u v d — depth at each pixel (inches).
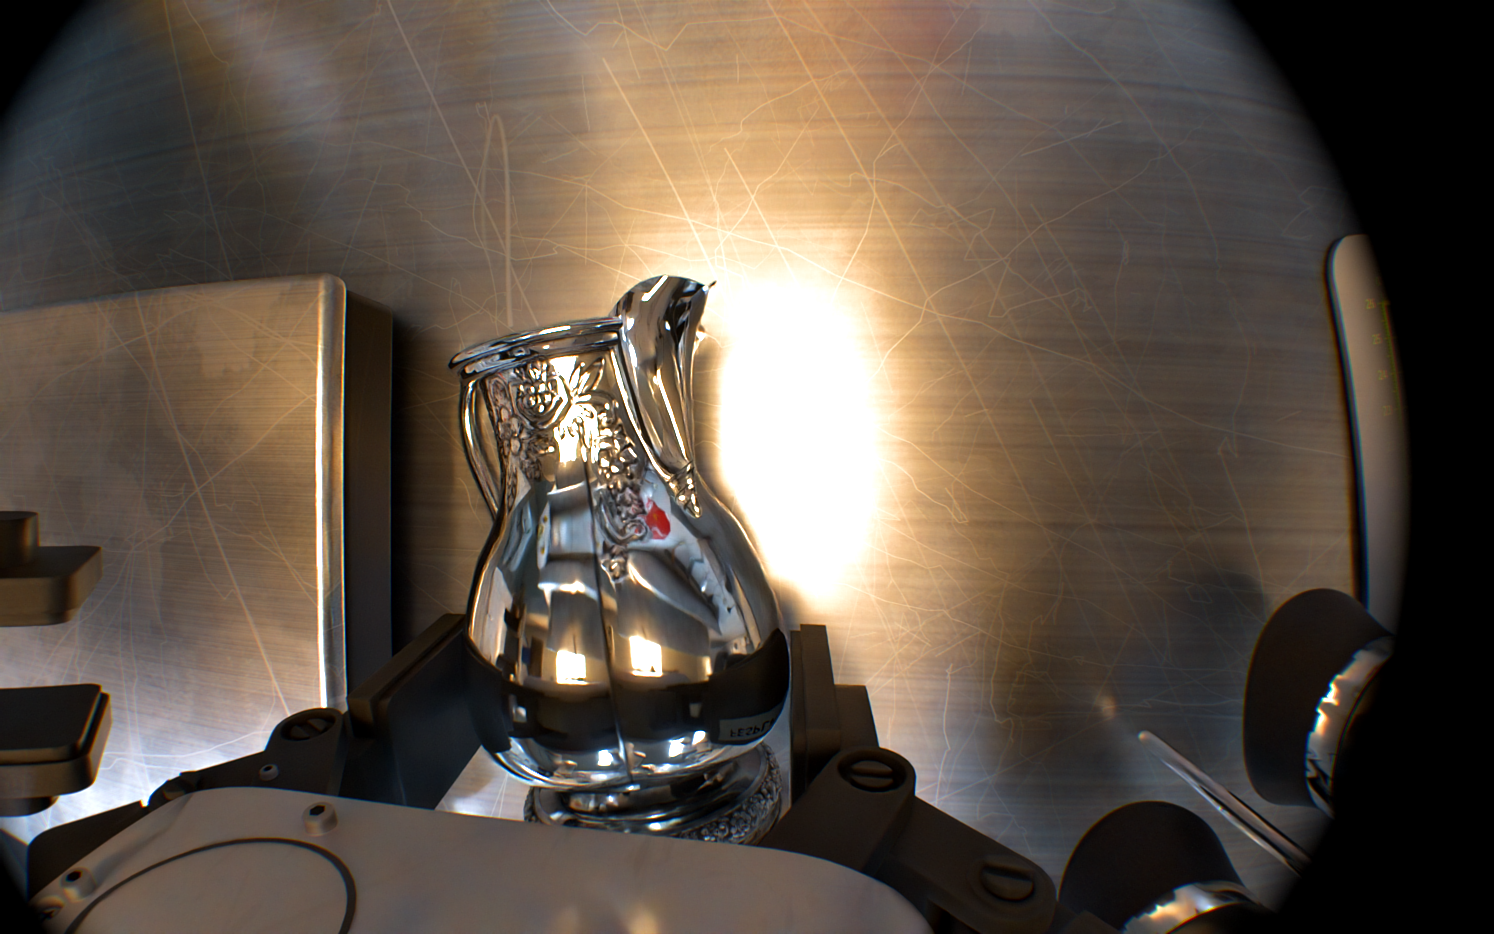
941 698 6.75
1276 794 5.11
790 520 6.93
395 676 4.68
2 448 6.72
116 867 2.49
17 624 3.05
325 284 5.92
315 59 7.63
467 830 2.85
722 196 6.90
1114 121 6.20
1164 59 6.06
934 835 3.28
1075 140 6.28
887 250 6.65
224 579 6.21
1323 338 5.91
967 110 6.45
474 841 2.76
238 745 6.28
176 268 8.07
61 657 6.68
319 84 7.63
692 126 6.92
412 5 7.39
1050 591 6.53
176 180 8.03
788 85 6.74
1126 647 6.42
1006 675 6.63
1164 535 6.31
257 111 7.79
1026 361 6.48
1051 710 6.57
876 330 6.71
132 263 8.20
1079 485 6.44
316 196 7.68
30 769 3.05
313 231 7.70
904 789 3.35
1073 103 6.26
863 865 2.87
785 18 6.70
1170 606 6.32
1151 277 6.22
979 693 6.68
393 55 7.45
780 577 6.97
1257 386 6.08
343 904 2.32
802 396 6.86
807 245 6.78
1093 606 6.46
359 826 2.86
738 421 6.97
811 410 6.85
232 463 6.14
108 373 6.38
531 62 7.18
